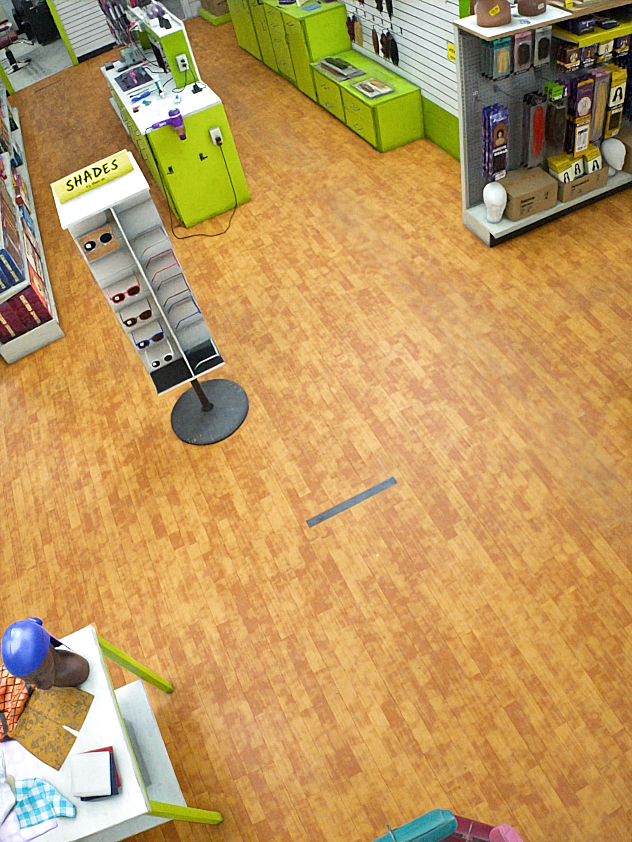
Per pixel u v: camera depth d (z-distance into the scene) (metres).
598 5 3.082
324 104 5.638
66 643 2.129
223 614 2.950
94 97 7.155
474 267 4.055
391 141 5.034
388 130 4.945
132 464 3.591
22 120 7.261
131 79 4.912
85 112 6.907
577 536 2.855
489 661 2.597
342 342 3.859
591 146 4.032
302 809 2.359
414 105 4.869
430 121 4.911
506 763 2.328
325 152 5.240
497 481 3.110
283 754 2.512
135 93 4.697
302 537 3.125
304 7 5.233
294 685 2.689
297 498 3.264
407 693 2.582
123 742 1.884
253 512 3.260
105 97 7.068
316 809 2.351
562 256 3.981
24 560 3.324
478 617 2.723
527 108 3.550
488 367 3.545
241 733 2.595
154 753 2.323
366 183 4.843
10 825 1.750
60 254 5.075
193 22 8.258
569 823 2.132
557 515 2.939
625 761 2.226
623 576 2.693
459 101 3.578
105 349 4.229
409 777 2.368
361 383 3.641
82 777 1.777
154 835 2.369
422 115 4.968
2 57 9.517
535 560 2.829
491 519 2.995
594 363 3.427
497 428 3.295
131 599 3.077
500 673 2.556
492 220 4.044
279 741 2.549
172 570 3.138
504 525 2.963
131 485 3.503
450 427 3.353
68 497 3.532
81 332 4.391
